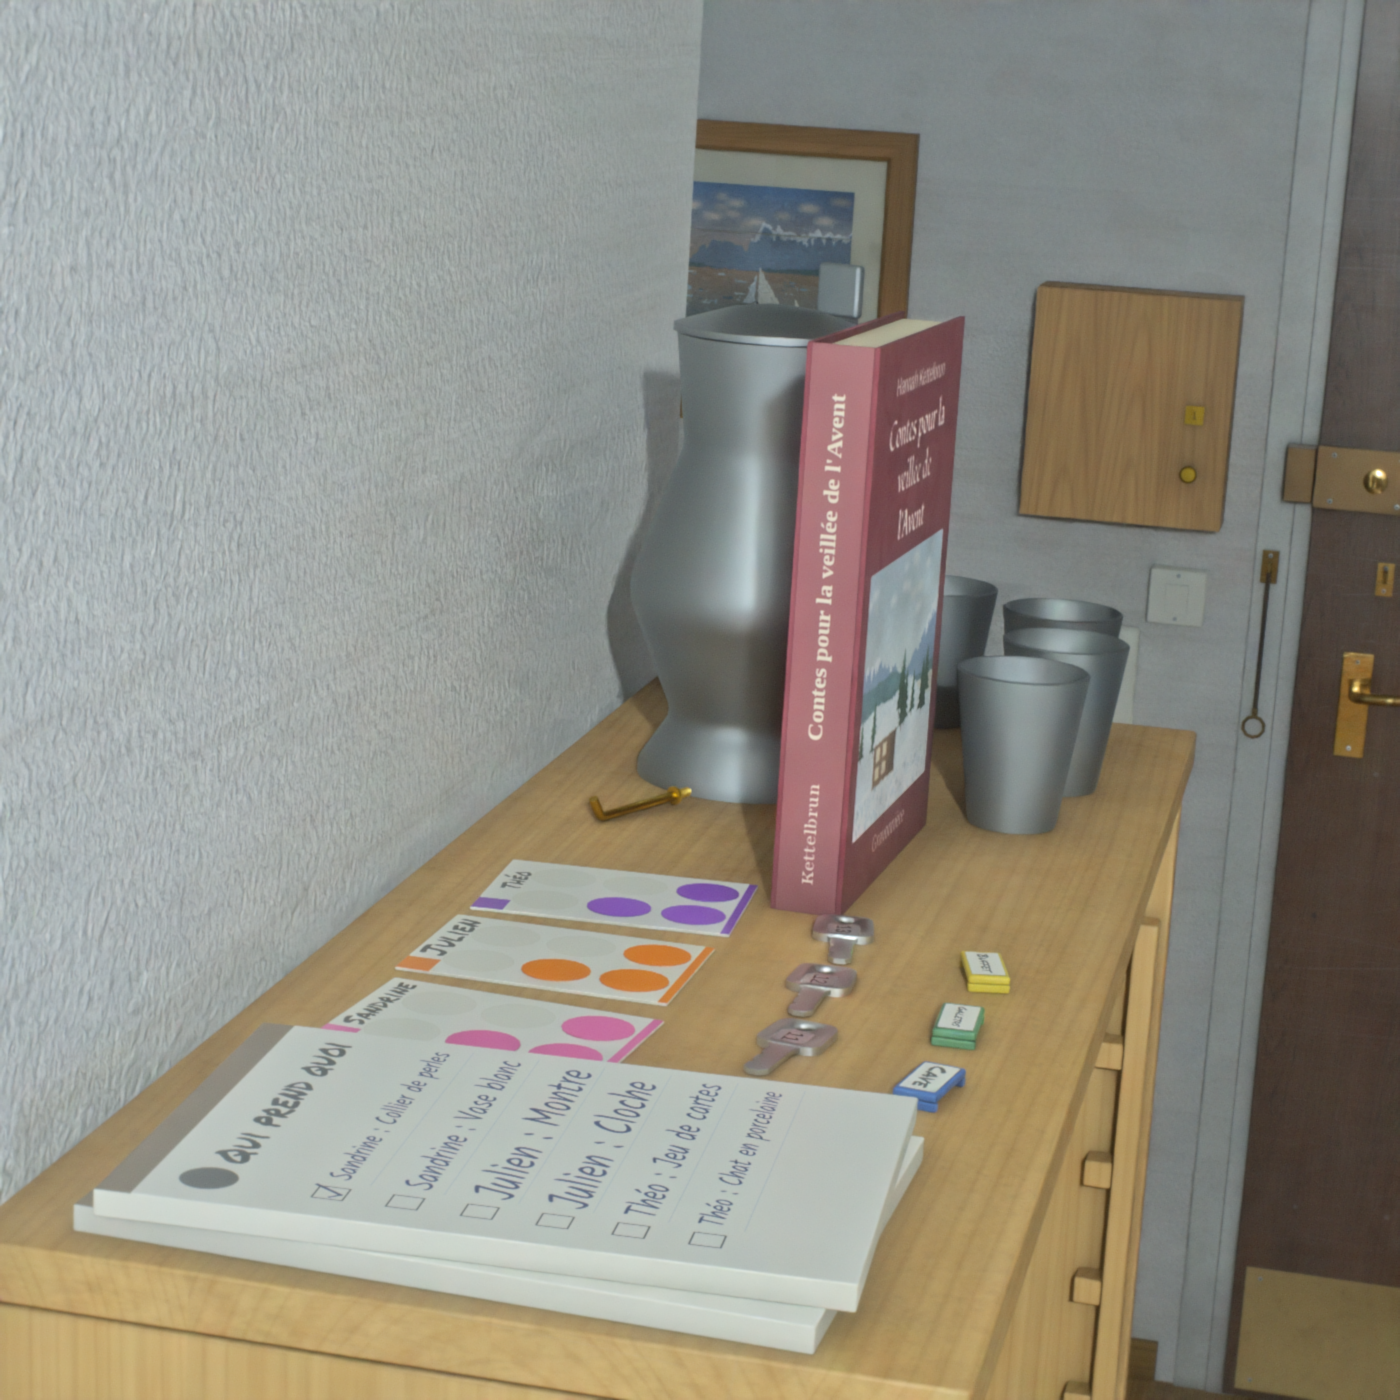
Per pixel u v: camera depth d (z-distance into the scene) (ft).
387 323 3.752
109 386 2.958
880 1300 2.726
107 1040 3.125
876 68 13.234
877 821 4.031
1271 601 13.264
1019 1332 5.274
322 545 3.605
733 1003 3.520
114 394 2.972
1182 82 12.954
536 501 4.501
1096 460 13.055
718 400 4.349
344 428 3.638
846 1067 3.327
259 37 3.243
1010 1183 3.021
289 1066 3.075
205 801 3.323
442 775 4.181
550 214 4.413
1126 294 12.888
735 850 4.165
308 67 3.394
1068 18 13.009
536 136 4.301
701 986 3.575
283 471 3.451
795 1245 2.702
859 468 3.757
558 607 4.687
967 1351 2.632
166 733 3.193
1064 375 13.014
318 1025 3.361
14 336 2.743
